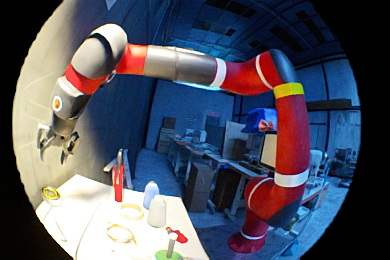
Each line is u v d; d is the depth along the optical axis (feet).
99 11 1.349
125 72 1.141
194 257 0.836
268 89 1.155
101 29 0.564
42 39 0.366
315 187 2.441
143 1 3.188
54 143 0.703
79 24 1.046
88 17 1.159
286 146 0.884
